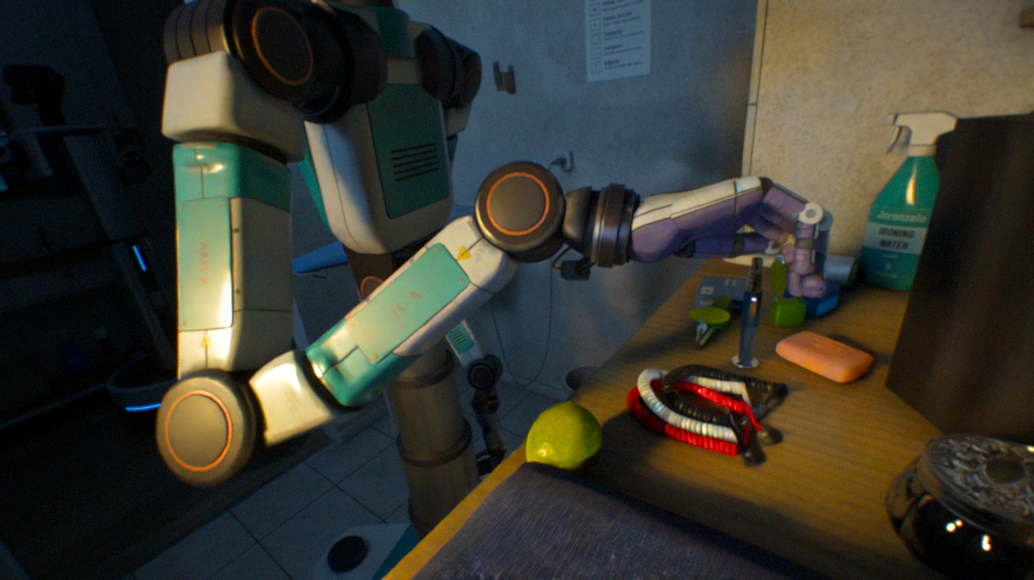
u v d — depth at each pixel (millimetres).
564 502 333
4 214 2193
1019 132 341
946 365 424
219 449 357
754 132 857
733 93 1207
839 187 802
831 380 529
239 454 357
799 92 786
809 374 545
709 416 474
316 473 1780
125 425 2239
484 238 343
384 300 355
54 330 2413
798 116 800
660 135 1365
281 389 365
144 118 2723
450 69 653
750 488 398
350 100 493
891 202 701
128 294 1973
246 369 390
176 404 369
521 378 2166
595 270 1693
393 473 1738
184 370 380
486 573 288
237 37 371
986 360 383
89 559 1500
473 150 1838
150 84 2717
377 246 590
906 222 692
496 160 1785
